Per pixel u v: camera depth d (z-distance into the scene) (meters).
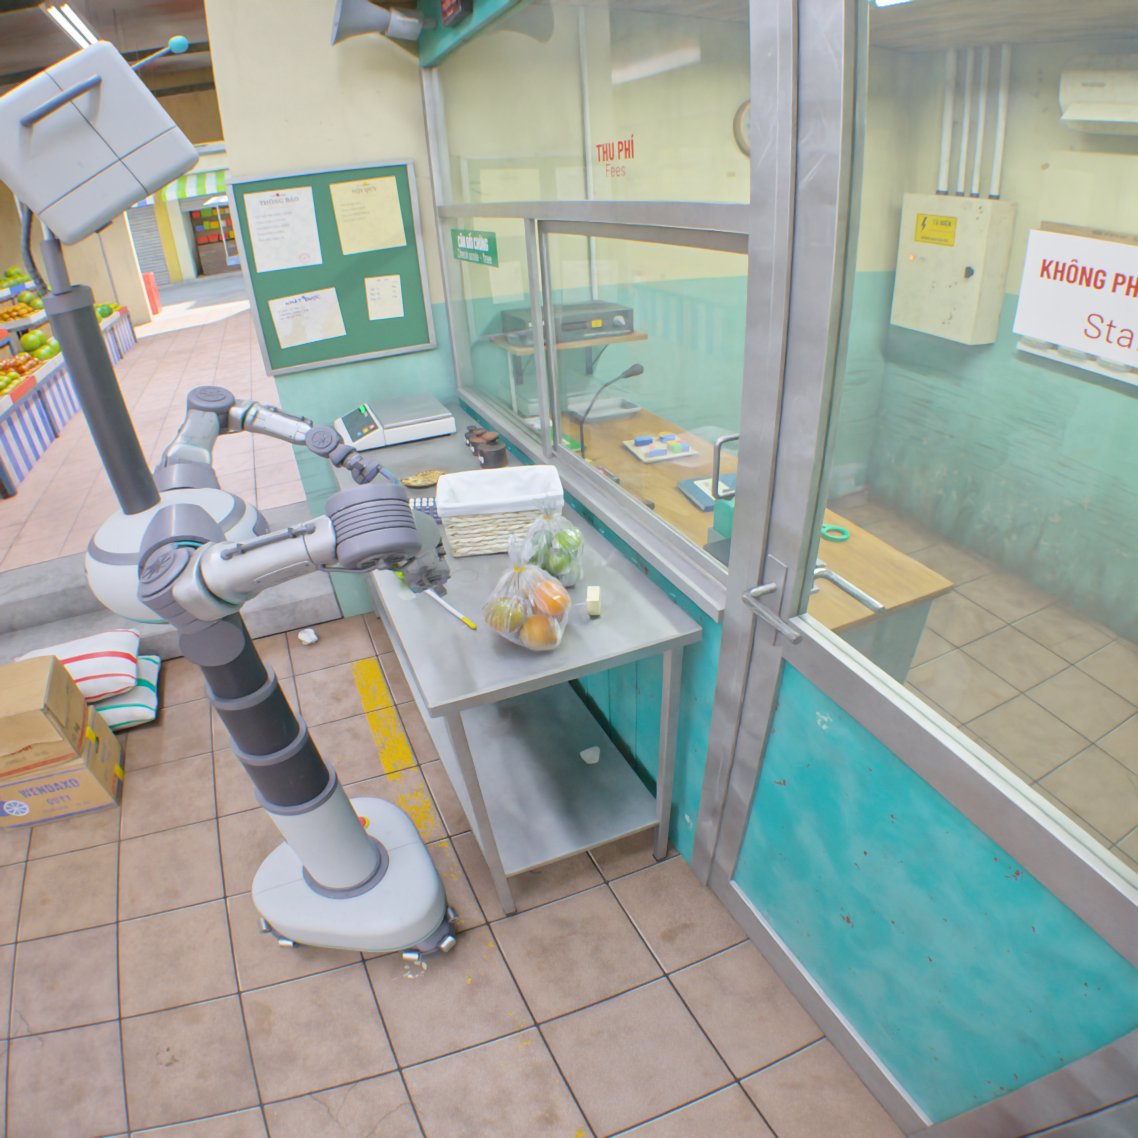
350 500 0.659
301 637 2.462
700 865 1.530
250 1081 1.101
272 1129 1.011
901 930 0.894
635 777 1.628
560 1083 1.129
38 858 1.577
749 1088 1.096
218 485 0.965
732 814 1.313
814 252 0.689
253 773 1.073
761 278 0.769
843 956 1.067
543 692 1.918
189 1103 1.039
